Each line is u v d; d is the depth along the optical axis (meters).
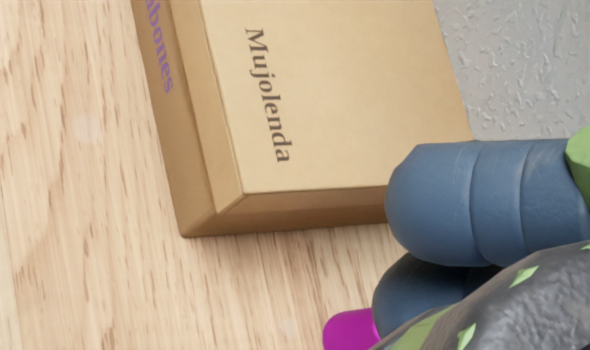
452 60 0.531
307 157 0.405
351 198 0.421
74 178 0.426
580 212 0.123
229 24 0.413
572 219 0.123
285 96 0.411
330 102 0.418
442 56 0.451
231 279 0.437
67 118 0.434
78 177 0.427
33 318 0.398
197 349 0.420
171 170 0.439
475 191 0.129
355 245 0.467
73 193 0.423
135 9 0.462
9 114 0.425
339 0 0.439
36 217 0.414
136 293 0.418
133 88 0.452
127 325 0.412
